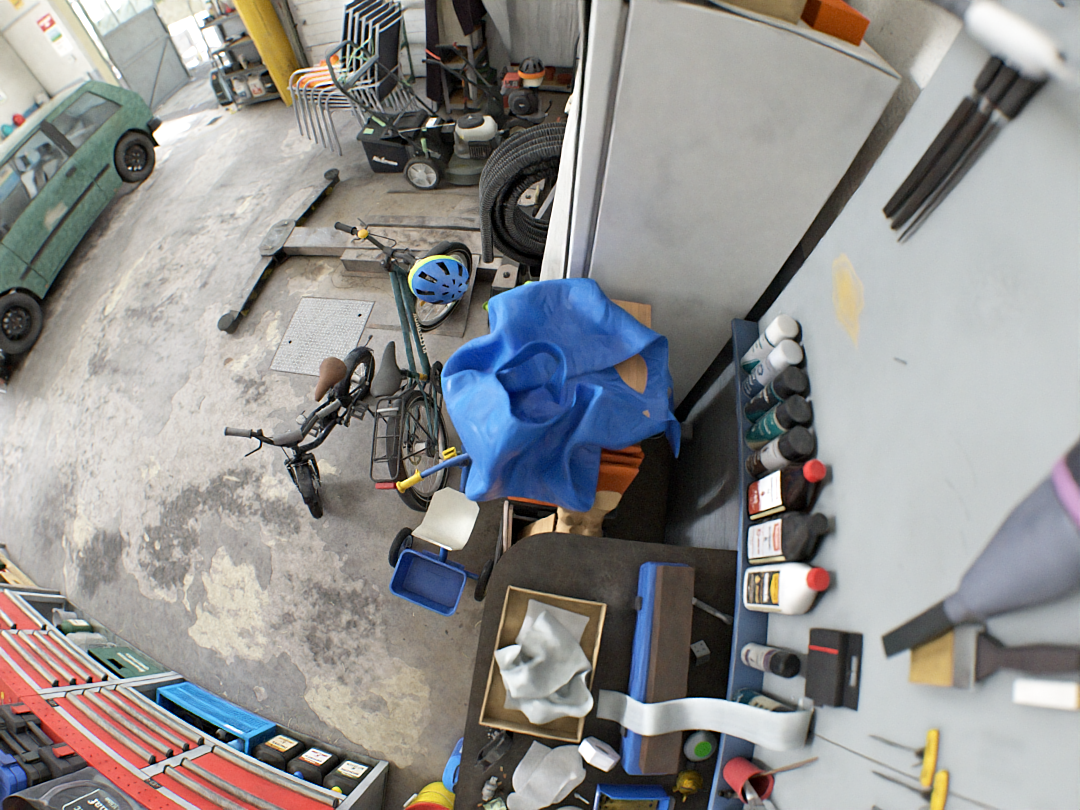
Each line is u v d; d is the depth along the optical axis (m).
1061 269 0.229
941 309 0.428
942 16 0.318
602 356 0.987
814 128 0.554
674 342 1.284
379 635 1.600
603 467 0.984
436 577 1.604
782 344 0.817
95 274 2.452
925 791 0.259
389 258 1.442
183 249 2.505
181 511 1.741
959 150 0.345
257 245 2.481
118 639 1.402
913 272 0.485
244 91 3.257
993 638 0.268
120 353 2.116
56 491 1.686
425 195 2.656
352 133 3.043
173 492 1.777
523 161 1.221
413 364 1.639
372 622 1.621
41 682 0.692
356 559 1.724
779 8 0.416
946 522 0.387
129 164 2.724
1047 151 0.215
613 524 1.833
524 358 0.904
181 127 3.475
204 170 2.958
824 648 0.545
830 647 0.531
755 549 0.791
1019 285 0.291
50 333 2.197
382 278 2.345
